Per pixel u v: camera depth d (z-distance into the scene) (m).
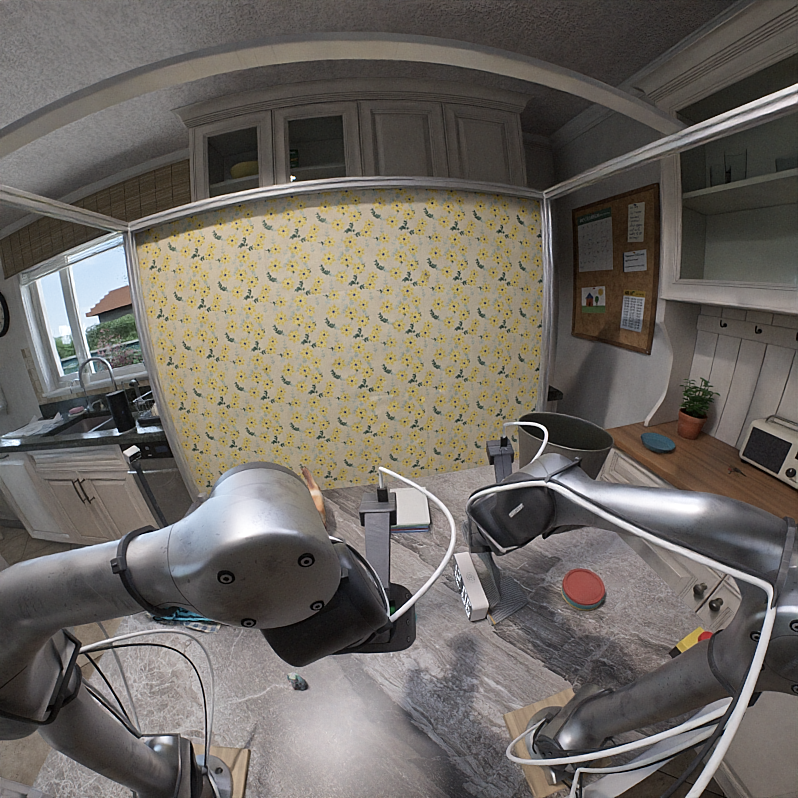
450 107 0.976
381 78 0.853
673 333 0.778
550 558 0.632
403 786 0.235
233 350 0.803
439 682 0.394
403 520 0.798
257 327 0.793
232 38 0.523
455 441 1.020
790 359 0.457
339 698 0.372
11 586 0.065
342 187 0.667
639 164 0.405
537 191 0.724
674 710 0.114
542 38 0.569
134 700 0.300
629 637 0.386
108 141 0.790
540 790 0.199
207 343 0.782
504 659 0.418
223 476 0.142
